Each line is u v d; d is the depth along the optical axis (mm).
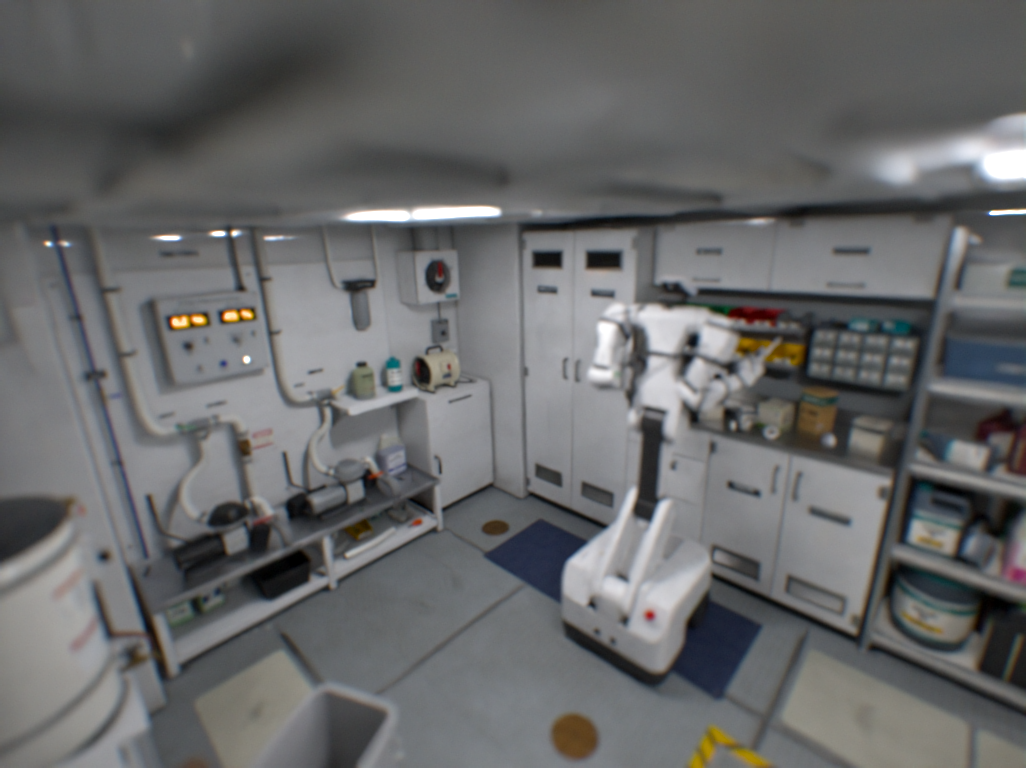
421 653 2220
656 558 2134
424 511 3236
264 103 370
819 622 2320
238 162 557
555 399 3095
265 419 2664
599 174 769
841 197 1409
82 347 2055
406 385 3335
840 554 2128
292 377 2731
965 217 1969
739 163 635
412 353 3324
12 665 1244
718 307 2690
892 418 2279
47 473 1598
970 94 466
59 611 1337
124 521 2275
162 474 2353
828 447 2144
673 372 2018
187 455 2417
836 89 449
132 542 2313
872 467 1961
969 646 2068
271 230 2531
